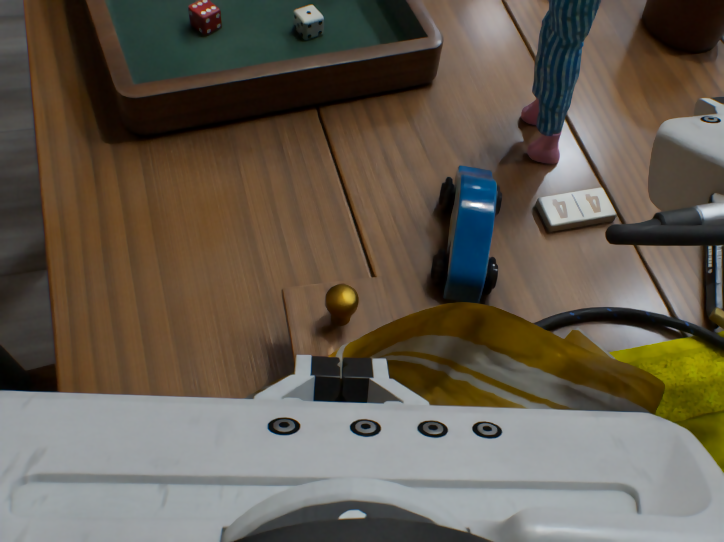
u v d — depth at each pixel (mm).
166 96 475
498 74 588
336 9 584
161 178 482
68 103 501
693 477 205
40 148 478
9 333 1196
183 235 462
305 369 259
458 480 198
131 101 469
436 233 495
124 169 480
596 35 635
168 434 200
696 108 401
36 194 1341
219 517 177
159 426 202
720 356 476
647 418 238
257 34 555
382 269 473
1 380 659
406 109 551
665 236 275
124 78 472
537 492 202
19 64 1493
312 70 508
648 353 468
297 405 220
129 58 520
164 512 177
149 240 456
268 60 542
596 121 579
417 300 465
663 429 232
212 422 207
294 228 478
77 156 480
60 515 171
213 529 169
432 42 539
